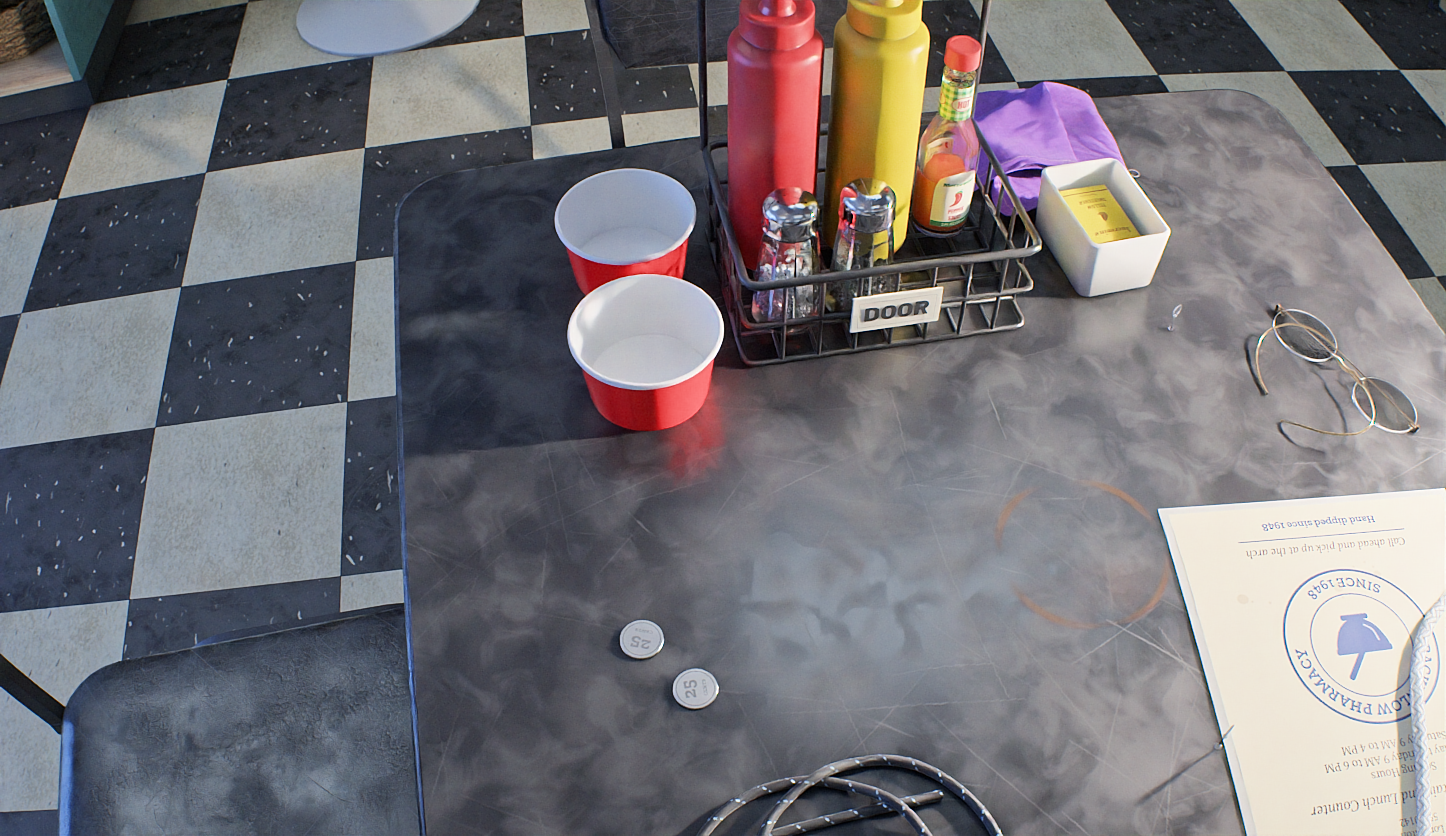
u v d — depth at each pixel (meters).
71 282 1.975
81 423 1.772
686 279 0.868
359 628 1.015
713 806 0.624
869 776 0.633
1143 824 0.608
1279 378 0.803
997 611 0.694
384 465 1.713
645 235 0.889
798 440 0.776
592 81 2.282
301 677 0.984
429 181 0.944
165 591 1.580
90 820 0.897
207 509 1.667
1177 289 0.858
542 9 2.453
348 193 2.092
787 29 0.712
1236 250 0.885
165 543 1.630
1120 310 0.845
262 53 2.395
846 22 0.749
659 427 0.780
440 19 2.417
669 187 0.861
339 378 1.818
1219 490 0.744
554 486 0.756
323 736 0.952
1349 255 0.883
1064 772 0.630
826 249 0.886
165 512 1.664
